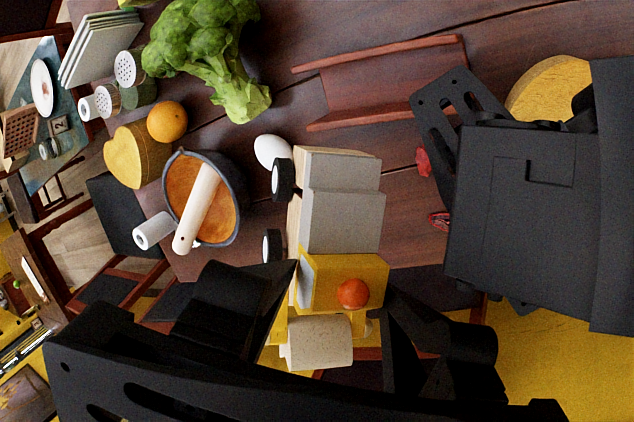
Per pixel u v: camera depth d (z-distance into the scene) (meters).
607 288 0.061
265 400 0.063
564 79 0.242
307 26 0.405
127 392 0.068
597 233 0.065
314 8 0.391
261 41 0.441
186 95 0.537
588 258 0.067
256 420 0.065
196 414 0.085
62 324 1.664
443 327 0.109
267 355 1.287
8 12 0.761
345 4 0.373
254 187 0.550
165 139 0.520
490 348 0.103
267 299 0.117
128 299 1.317
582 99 0.143
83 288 1.521
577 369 0.659
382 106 0.382
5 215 3.684
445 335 0.107
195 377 0.064
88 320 0.079
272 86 0.463
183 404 0.084
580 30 0.263
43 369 1.741
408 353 0.144
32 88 1.315
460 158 0.100
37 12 0.863
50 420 1.197
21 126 1.359
